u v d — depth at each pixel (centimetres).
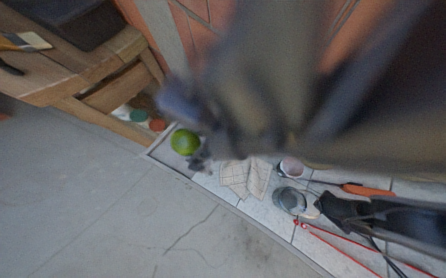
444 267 33.8
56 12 58.6
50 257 106.7
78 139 135.6
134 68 66.7
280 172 35.0
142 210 115.0
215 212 115.6
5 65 49.7
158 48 65.6
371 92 5.8
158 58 71.3
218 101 6.9
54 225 112.5
